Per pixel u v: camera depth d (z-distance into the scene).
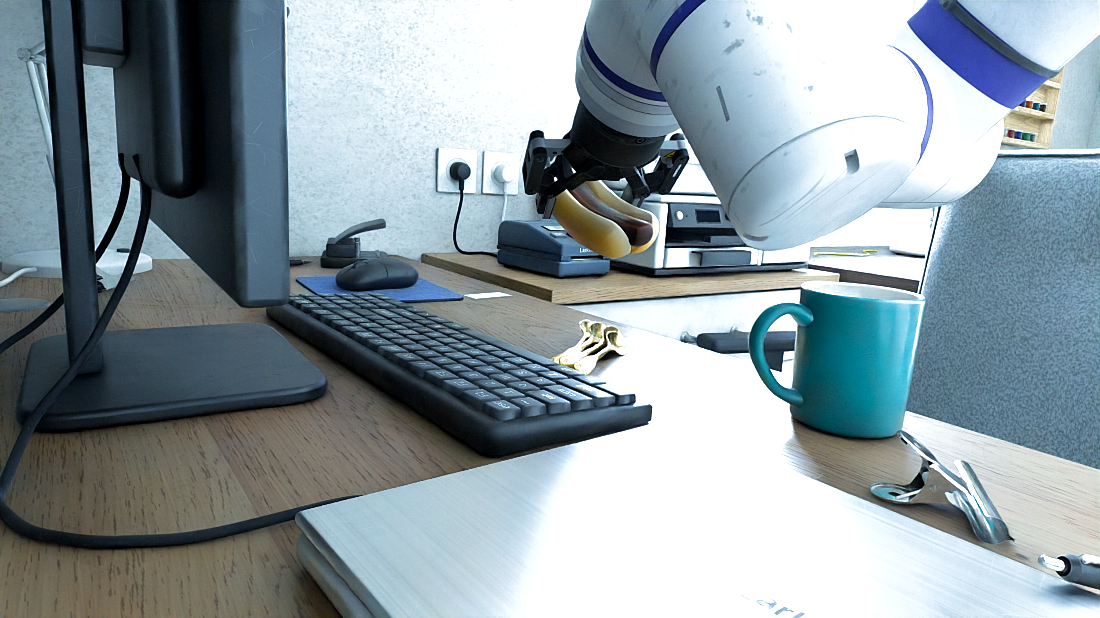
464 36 1.336
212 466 0.372
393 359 0.521
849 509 0.312
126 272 0.403
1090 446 0.881
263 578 0.276
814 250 1.968
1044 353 0.942
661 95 0.467
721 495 0.318
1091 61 3.006
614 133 0.520
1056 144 2.958
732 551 0.270
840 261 1.695
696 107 0.377
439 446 0.417
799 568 0.260
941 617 0.235
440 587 0.235
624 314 1.124
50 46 0.429
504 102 1.412
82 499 0.329
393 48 1.262
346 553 0.253
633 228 0.598
